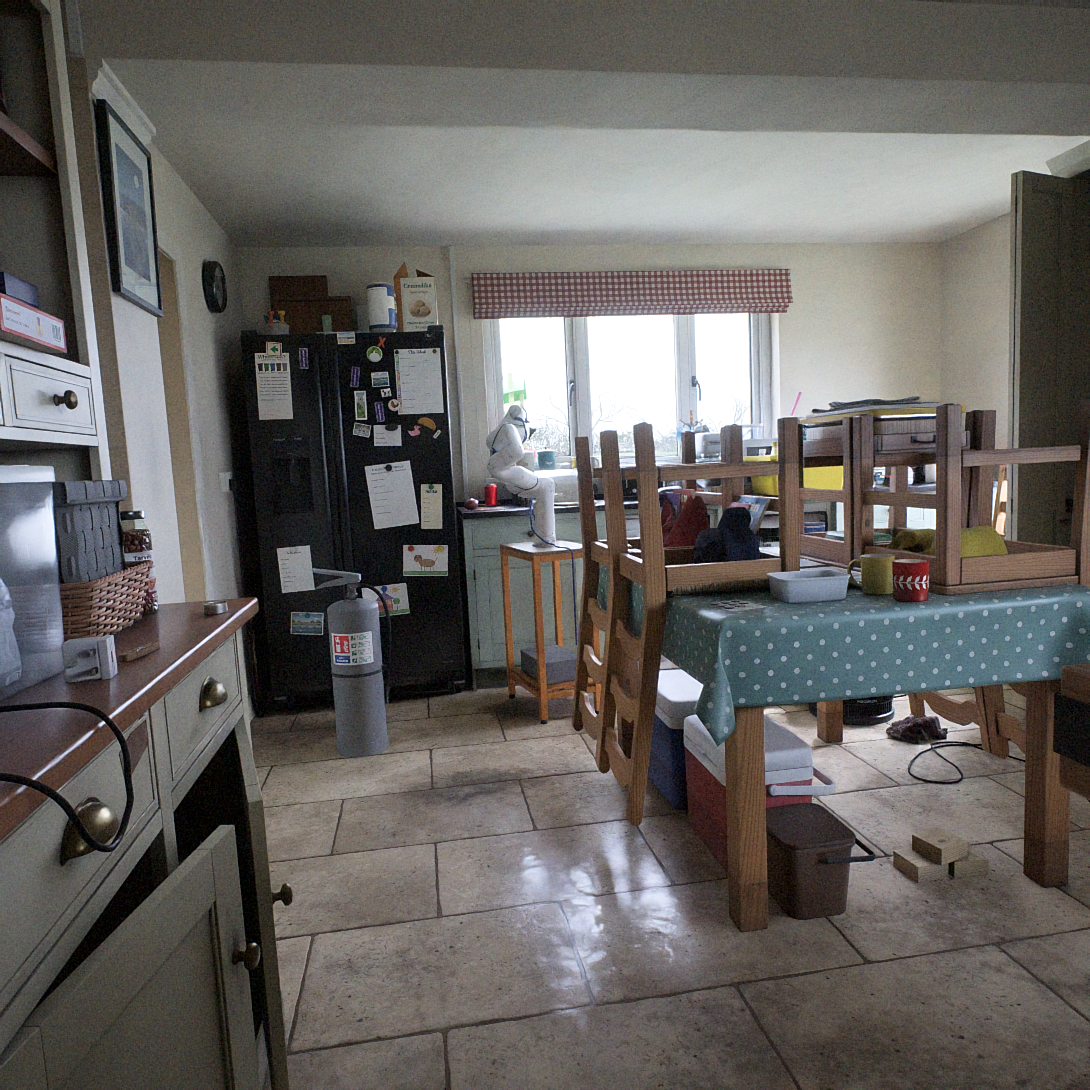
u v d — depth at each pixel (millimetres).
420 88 1959
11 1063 618
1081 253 3261
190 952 907
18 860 664
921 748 2957
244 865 1535
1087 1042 1480
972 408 4625
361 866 2281
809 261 4678
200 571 3118
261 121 2096
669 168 3354
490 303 4333
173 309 3008
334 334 3604
